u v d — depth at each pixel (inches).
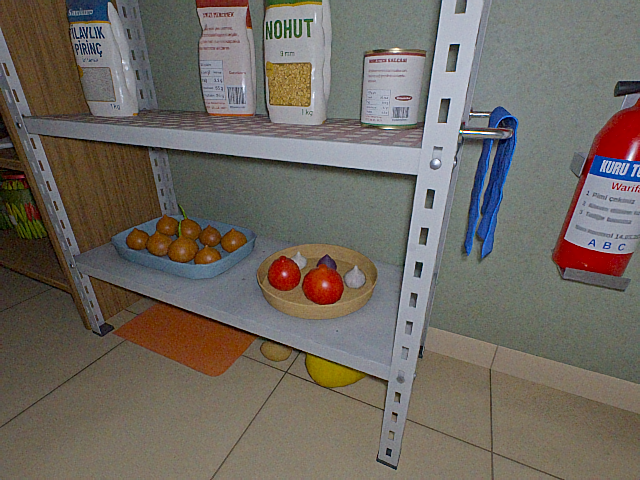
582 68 21.71
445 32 12.72
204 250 30.67
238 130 20.38
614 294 26.13
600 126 22.47
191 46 33.37
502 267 28.99
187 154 39.37
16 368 32.89
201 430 27.14
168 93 36.96
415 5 24.17
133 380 31.68
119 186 37.97
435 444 26.25
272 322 24.72
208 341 36.38
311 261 33.21
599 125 22.48
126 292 41.45
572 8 20.80
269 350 33.27
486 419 28.27
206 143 19.98
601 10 20.30
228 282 29.72
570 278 22.45
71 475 23.92
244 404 29.39
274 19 22.05
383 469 24.49
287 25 21.78
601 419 28.37
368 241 33.64
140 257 31.62
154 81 37.12
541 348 30.40
